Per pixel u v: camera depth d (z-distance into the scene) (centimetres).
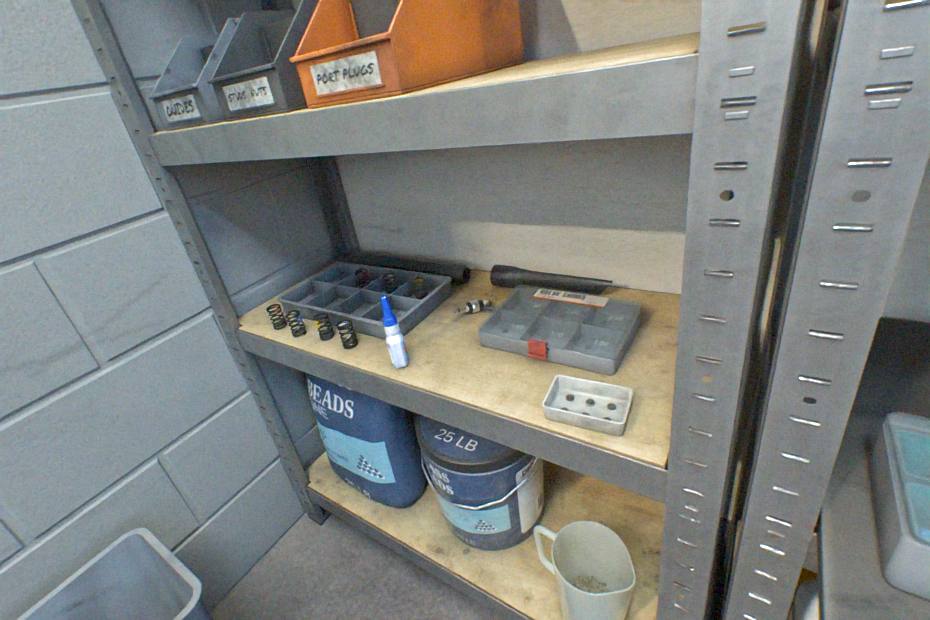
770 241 61.3
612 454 46.5
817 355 31.1
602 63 32.8
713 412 37.5
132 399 80.0
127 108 69.7
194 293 86.4
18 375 67.0
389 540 92.3
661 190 66.1
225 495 97.4
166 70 69.3
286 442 100.6
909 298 55.7
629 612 72.2
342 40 53.0
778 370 33.0
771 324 63.0
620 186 69.1
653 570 77.1
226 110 59.5
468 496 77.6
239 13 86.4
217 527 96.9
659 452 45.4
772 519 38.9
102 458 77.4
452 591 93.4
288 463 104.8
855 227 26.6
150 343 81.6
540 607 75.1
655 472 44.4
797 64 51.7
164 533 87.8
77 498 75.2
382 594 95.4
